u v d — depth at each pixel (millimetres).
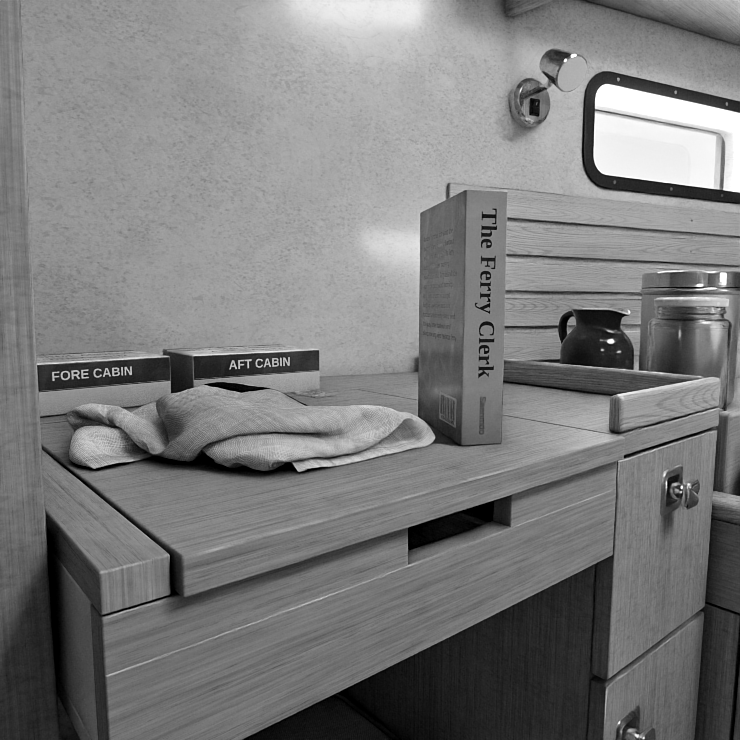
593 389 688
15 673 269
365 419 410
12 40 248
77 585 258
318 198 823
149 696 247
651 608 537
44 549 272
